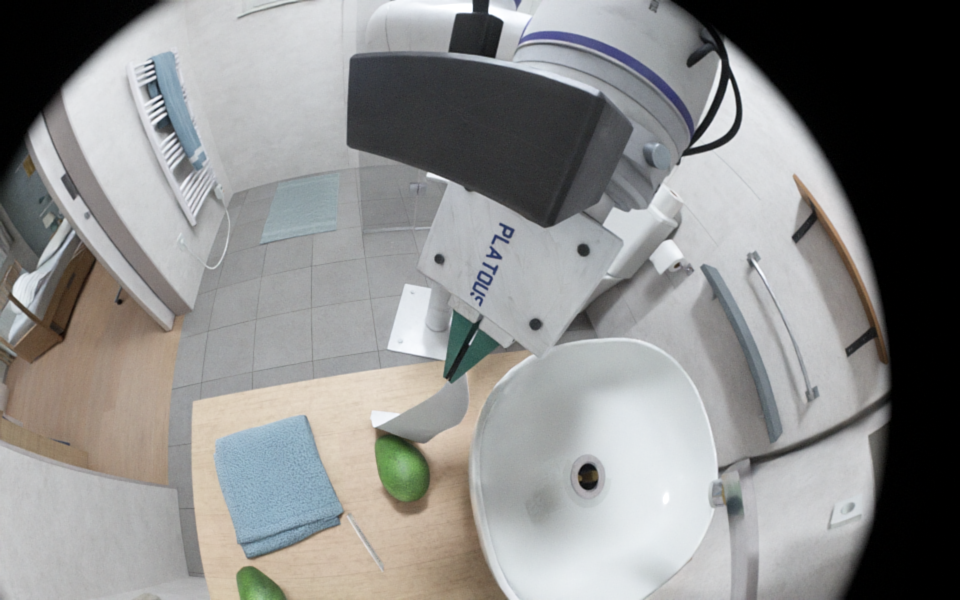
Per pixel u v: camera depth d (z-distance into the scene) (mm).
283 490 323
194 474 326
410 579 312
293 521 311
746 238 401
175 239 1056
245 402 368
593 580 275
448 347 207
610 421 378
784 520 185
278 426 341
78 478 438
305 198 1664
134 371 1153
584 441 367
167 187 867
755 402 508
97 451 966
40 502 245
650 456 359
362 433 369
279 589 268
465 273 150
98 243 576
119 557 516
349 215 1616
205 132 1042
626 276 1063
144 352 1197
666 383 340
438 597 306
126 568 528
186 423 1103
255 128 1253
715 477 260
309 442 343
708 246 621
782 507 220
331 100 1236
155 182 754
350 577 307
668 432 350
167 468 1020
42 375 1015
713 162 408
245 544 297
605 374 371
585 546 313
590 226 99
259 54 690
